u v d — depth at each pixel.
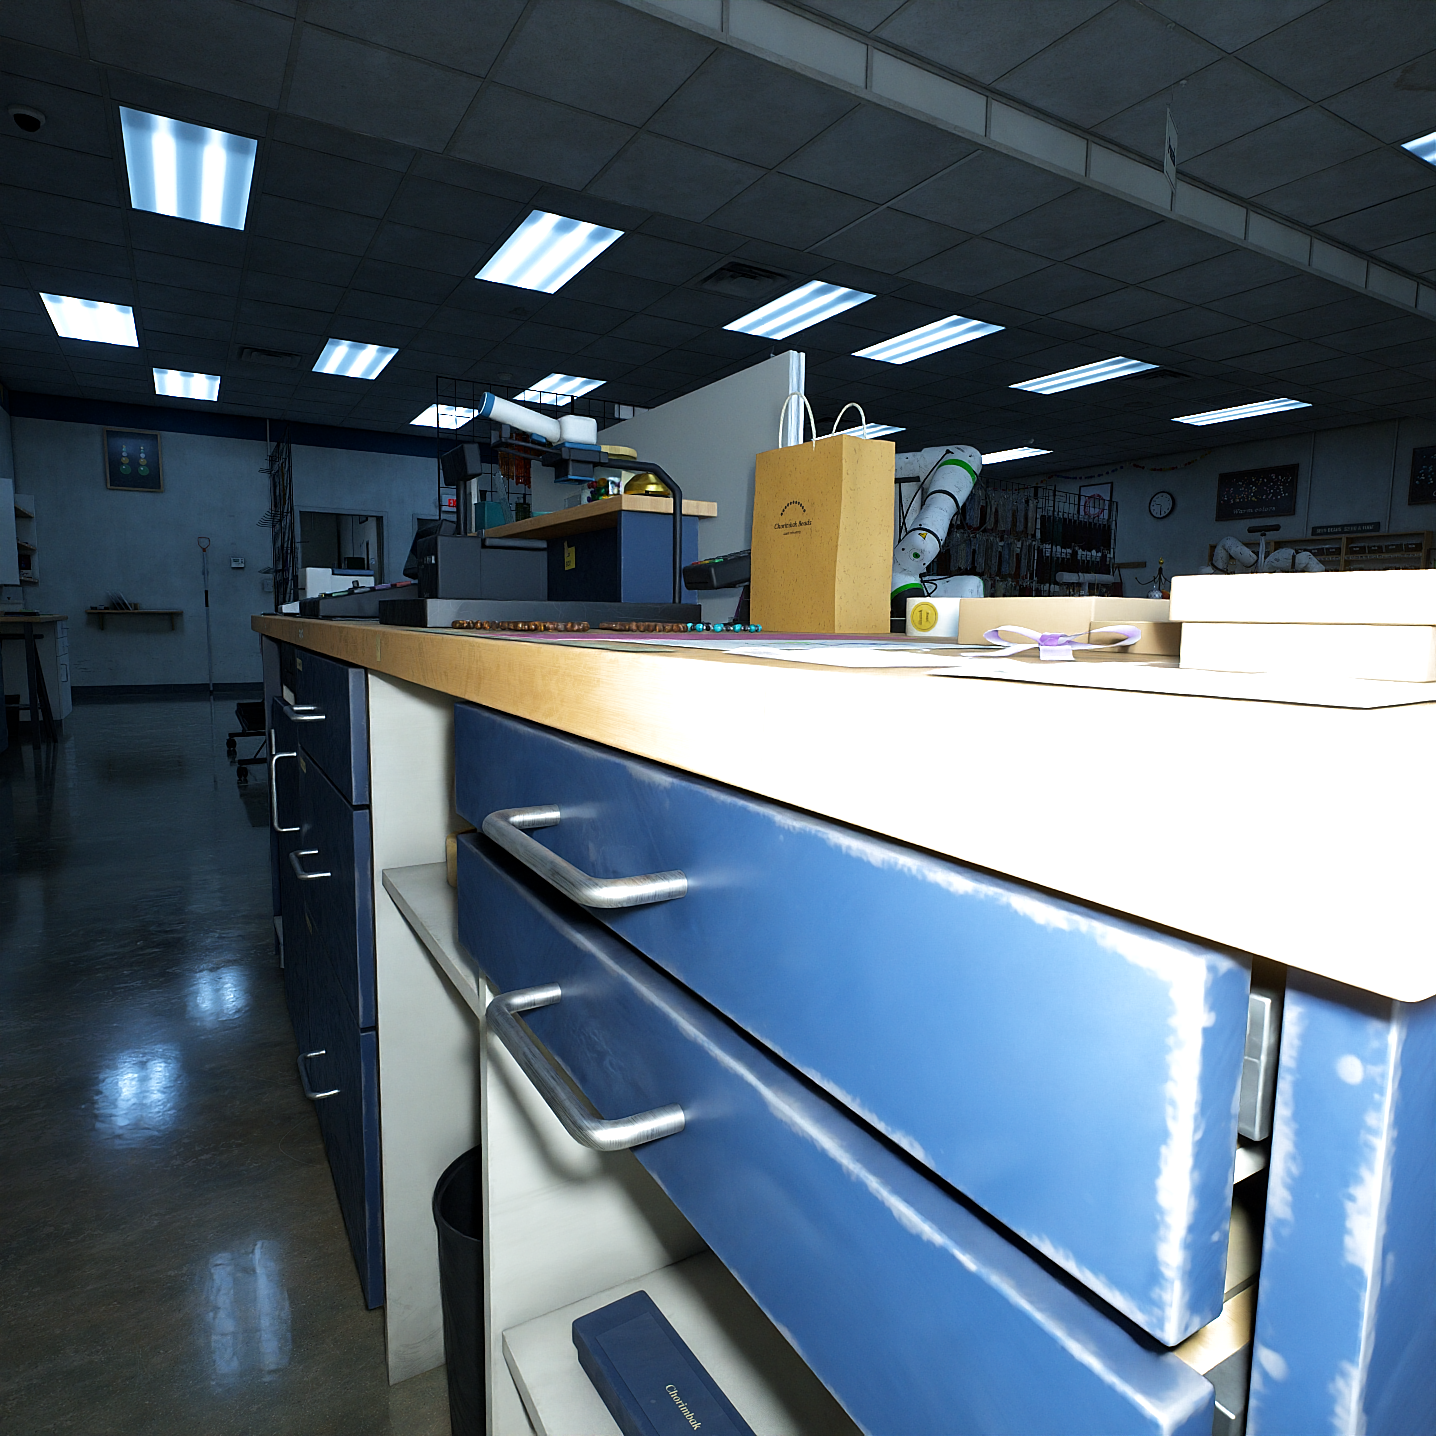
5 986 2.209
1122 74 3.500
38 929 2.602
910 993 0.224
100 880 3.077
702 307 6.217
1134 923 0.177
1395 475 9.256
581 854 0.410
